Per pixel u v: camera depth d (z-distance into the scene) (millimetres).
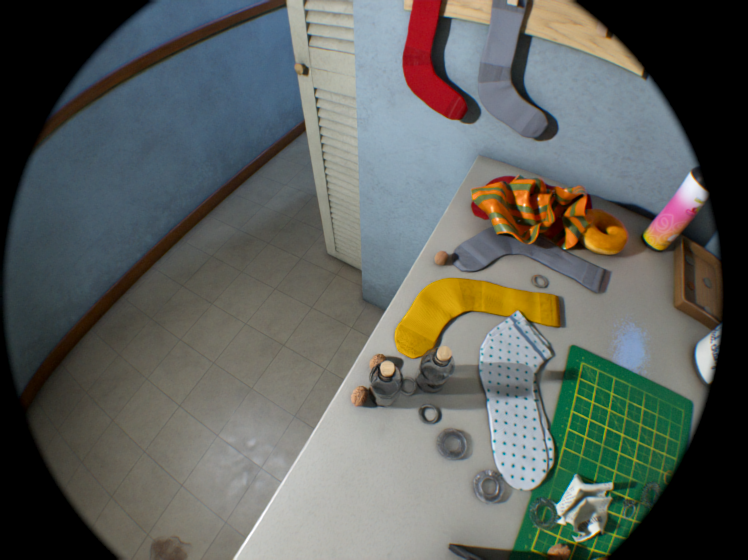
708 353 376
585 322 459
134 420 1245
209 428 1234
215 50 1466
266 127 2048
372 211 1029
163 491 1098
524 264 521
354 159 1102
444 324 459
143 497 1082
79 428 1215
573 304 477
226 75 1599
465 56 554
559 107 537
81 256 1324
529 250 530
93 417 1245
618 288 491
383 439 380
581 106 514
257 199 1976
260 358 1398
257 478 1134
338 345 1425
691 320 453
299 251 1733
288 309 1533
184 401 1294
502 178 638
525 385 405
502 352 431
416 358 436
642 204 577
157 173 1512
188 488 1108
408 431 385
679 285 473
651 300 477
